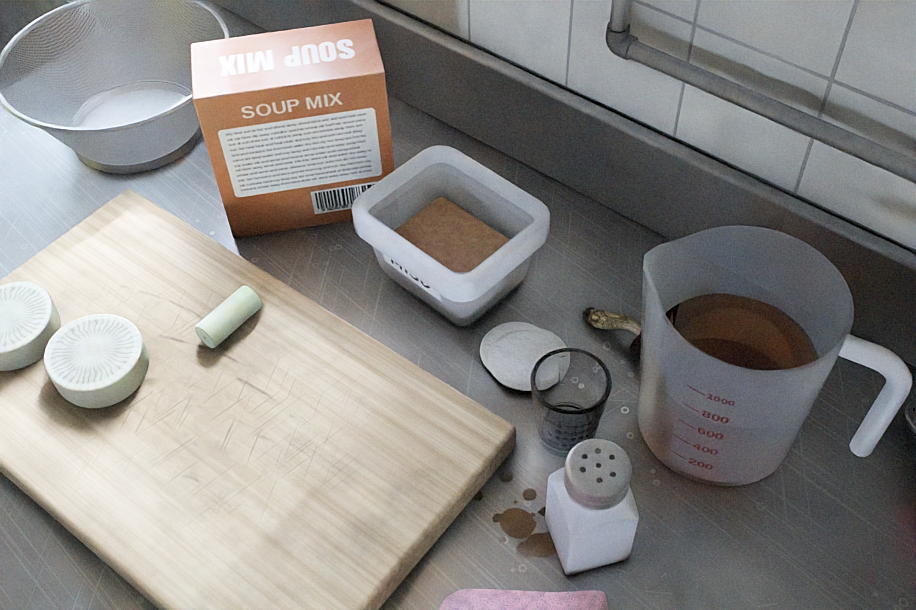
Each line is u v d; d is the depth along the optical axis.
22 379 0.729
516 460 0.704
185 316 0.764
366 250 0.840
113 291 0.782
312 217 0.851
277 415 0.702
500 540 0.665
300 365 0.730
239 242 0.851
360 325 0.788
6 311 0.742
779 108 0.663
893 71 0.623
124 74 0.979
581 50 0.787
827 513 0.671
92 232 0.825
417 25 0.888
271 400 0.711
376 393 0.712
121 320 0.733
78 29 0.950
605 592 0.639
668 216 0.819
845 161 0.688
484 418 0.696
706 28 0.696
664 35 0.724
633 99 0.783
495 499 0.685
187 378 0.726
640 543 0.661
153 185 0.900
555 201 0.872
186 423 0.700
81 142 0.853
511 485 0.692
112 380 0.698
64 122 0.937
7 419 0.707
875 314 0.737
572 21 0.775
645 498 0.682
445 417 0.697
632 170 0.813
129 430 0.698
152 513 0.655
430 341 0.775
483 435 0.687
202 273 0.792
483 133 0.912
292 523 0.648
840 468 0.693
